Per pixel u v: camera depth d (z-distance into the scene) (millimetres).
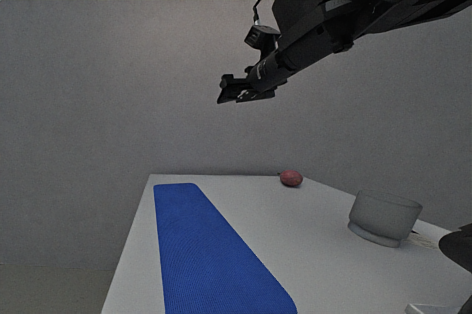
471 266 138
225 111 657
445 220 719
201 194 477
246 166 715
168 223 336
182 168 740
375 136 643
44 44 635
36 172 801
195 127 683
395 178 683
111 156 748
